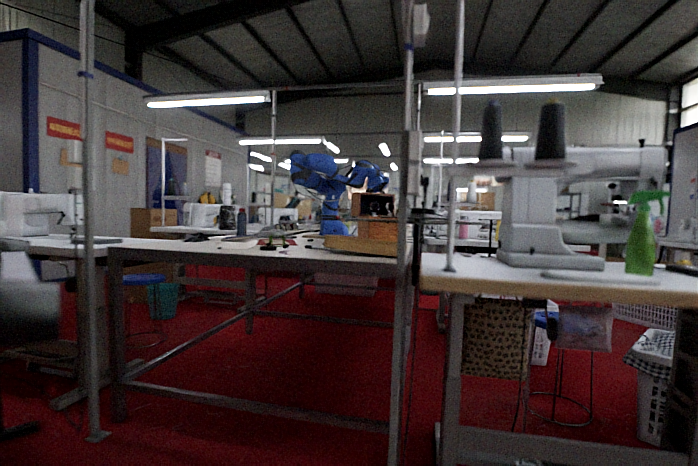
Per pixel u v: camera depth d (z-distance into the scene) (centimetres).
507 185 117.9
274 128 294.5
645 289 79.5
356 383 192.1
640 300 79.7
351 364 216.7
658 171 103.4
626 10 775.4
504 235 118.0
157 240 190.0
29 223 186.2
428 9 910.0
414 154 101.5
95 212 468.2
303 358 223.5
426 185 103.8
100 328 173.0
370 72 1232.9
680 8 732.1
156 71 939.7
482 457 122.5
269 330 274.9
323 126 1290.2
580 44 951.4
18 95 381.4
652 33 837.3
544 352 220.1
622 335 283.9
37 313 60.3
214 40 941.4
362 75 1244.7
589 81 240.0
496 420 159.3
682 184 585.9
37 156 390.8
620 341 269.3
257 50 1019.1
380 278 518.8
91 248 133.3
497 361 135.2
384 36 1020.4
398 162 1239.2
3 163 391.5
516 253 109.1
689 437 96.0
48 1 653.1
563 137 87.8
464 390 187.2
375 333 275.6
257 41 949.1
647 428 143.1
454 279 88.6
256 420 154.3
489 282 86.8
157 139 573.8
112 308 144.9
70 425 144.1
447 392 108.6
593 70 1059.9
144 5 764.0
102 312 173.9
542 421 158.9
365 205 186.6
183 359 215.3
